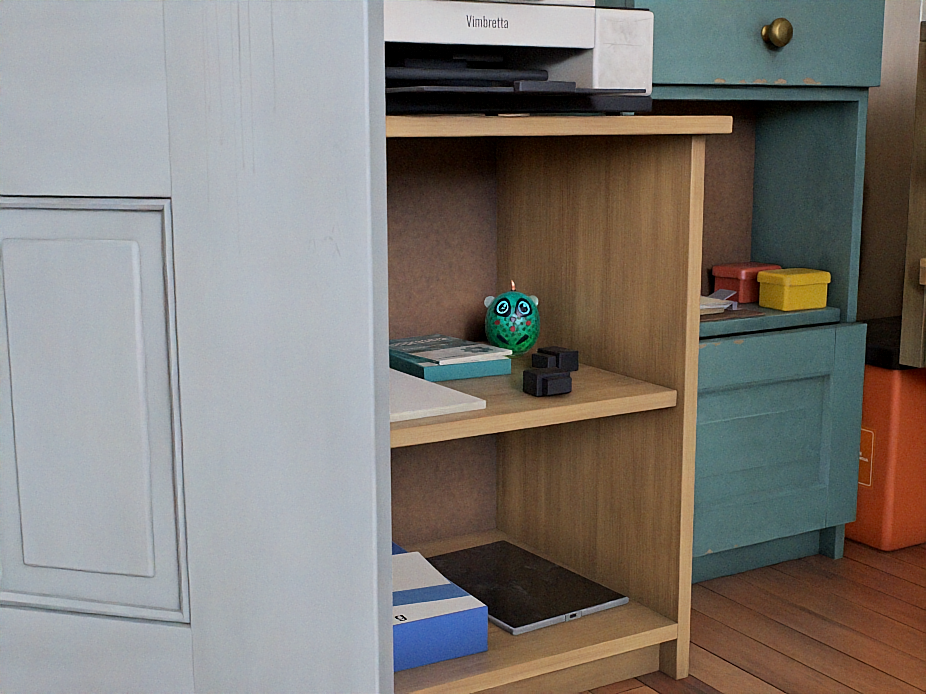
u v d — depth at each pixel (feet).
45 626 3.425
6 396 3.374
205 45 3.000
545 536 5.269
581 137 4.777
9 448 3.401
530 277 5.178
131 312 3.211
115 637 3.372
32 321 3.292
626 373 4.674
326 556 3.161
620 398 4.302
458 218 5.270
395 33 3.707
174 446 3.235
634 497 4.704
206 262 3.102
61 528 3.384
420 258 5.209
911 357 5.495
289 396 3.108
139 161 3.101
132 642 3.360
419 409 4.023
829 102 5.599
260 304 3.084
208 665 3.309
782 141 5.871
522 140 5.132
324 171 2.979
